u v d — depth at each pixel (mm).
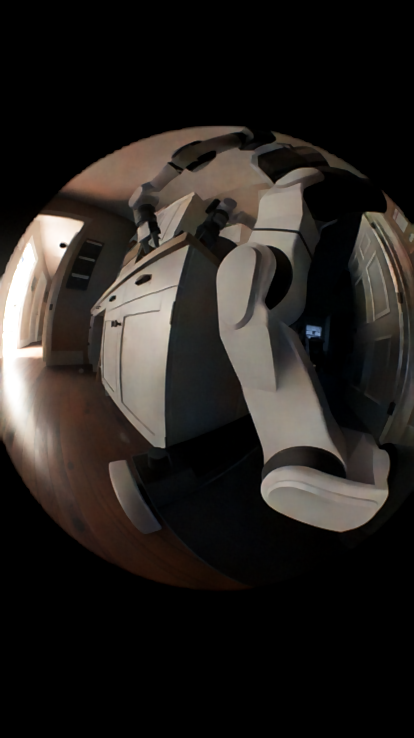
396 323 356
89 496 104
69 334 977
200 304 356
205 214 856
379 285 489
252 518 121
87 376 919
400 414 245
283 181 86
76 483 111
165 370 297
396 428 240
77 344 1109
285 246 159
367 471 64
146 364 355
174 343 309
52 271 1245
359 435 149
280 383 176
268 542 60
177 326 304
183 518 112
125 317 450
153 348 334
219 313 207
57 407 353
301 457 125
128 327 428
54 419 270
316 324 5196
